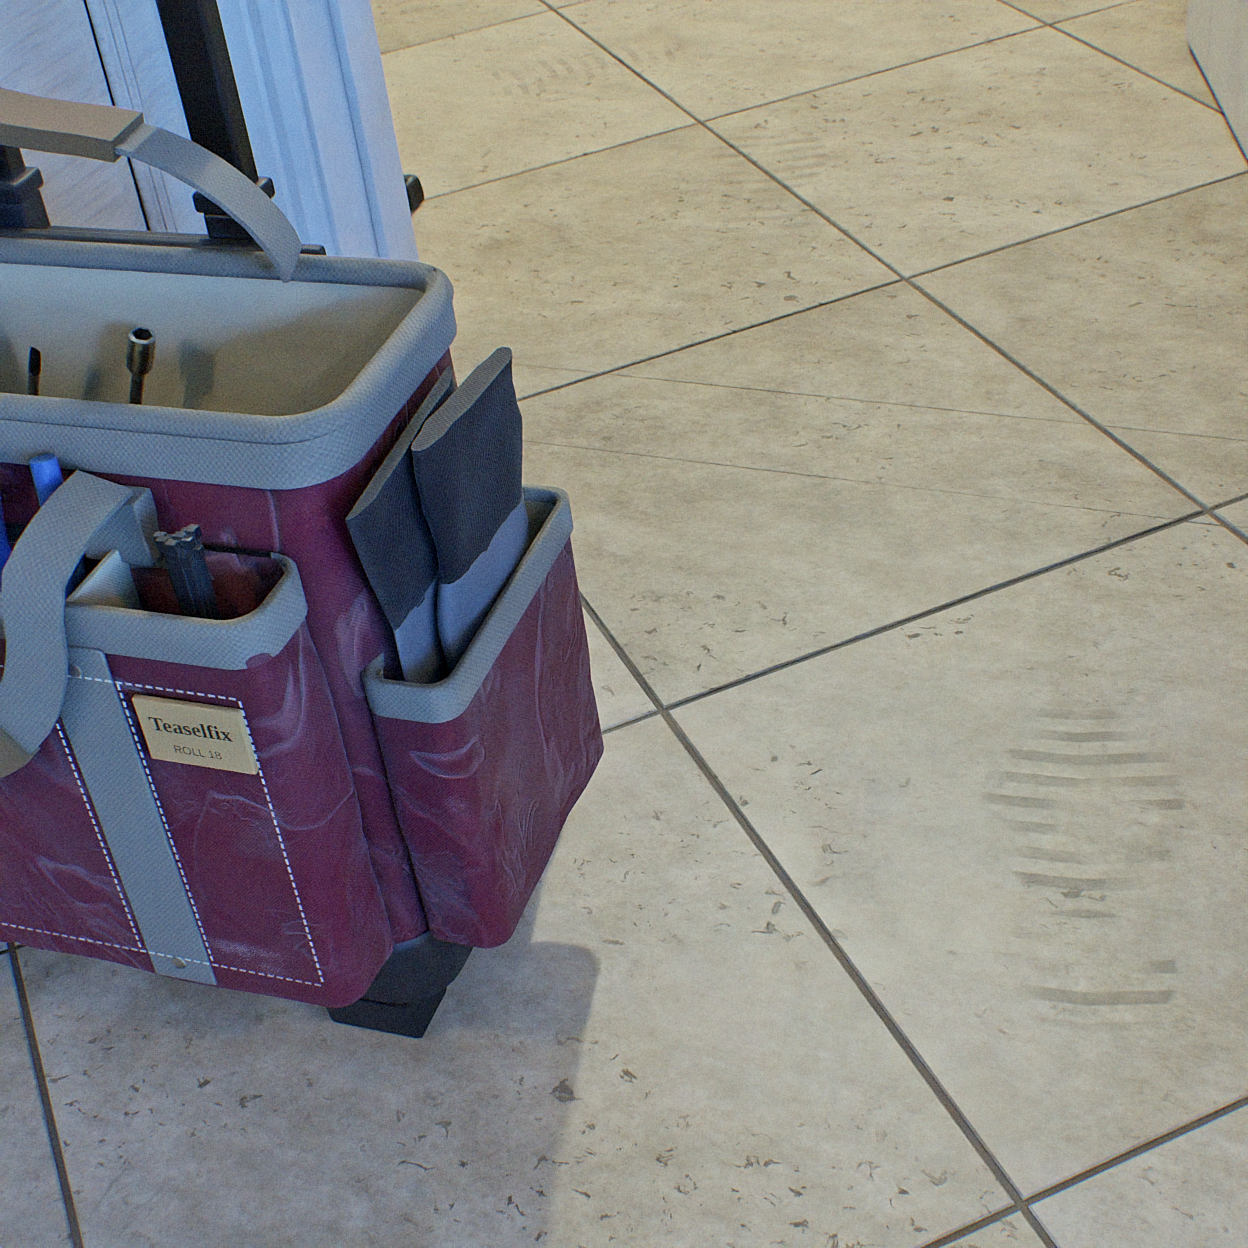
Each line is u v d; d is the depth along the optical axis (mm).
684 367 1697
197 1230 1020
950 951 1118
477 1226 1002
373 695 937
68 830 985
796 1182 1002
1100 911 1130
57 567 875
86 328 1095
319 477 889
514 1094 1069
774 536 1474
